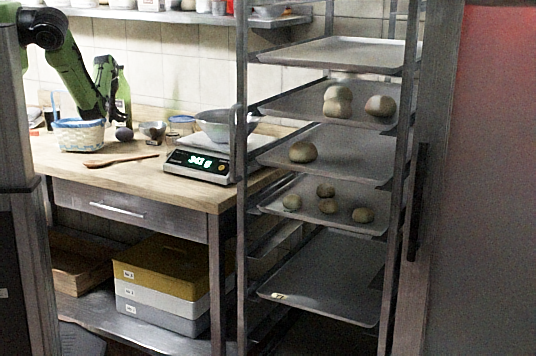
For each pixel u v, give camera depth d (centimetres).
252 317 245.7
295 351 215.6
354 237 236.2
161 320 235.6
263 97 247.4
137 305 239.7
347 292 196.3
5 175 172.2
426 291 153.2
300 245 227.2
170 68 265.9
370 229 170.7
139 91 278.4
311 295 194.2
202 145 209.3
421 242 149.9
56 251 296.1
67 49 182.7
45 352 192.1
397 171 154.5
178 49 260.9
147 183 201.7
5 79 163.1
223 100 257.4
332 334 225.9
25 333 188.3
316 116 163.6
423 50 135.8
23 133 171.1
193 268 232.4
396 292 194.1
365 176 168.0
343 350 216.6
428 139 141.3
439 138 140.0
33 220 176.0
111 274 275.6
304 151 176.4
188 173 204.6
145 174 210.3
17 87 166.6
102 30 278.3
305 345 219.1
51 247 300.2
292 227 208.6
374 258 219.6
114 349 260.4
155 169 215.6
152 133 242.1
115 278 241.5
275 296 193.2
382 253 223.5
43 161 222.4
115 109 242.1
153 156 229.2
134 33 269.9
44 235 185.5
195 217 195.4
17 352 190.3
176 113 268.7
